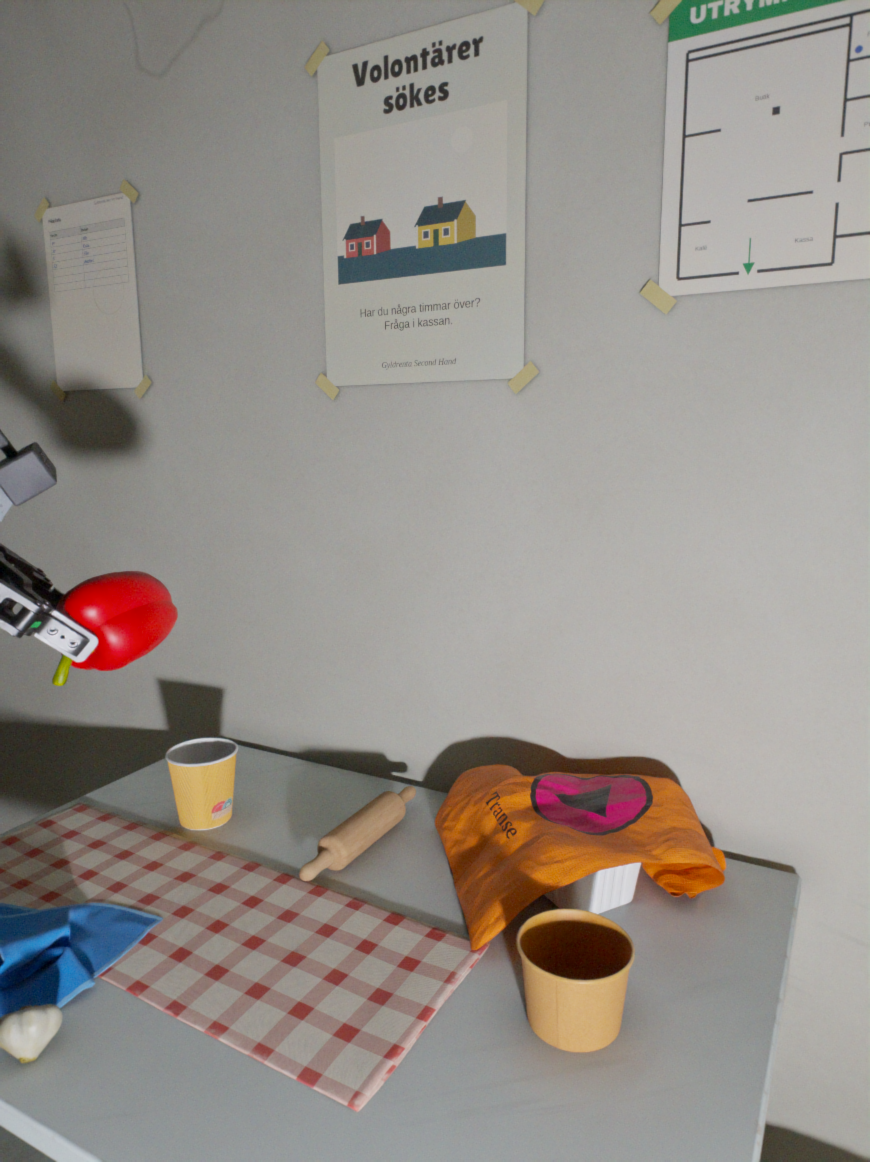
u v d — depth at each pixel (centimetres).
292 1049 64.3
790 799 90.9
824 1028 93.1
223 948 77.0
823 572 85.7
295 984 71.8
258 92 110.3
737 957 75.5
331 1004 69.3
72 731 152.3
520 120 93.3
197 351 122.8
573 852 78.8
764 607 89.1
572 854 78.5
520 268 96.0
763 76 80.9
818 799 89.5
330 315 109.8
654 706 96.9
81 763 152.5
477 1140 56.2
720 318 86.6
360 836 92.5
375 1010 68.5
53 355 138.4
